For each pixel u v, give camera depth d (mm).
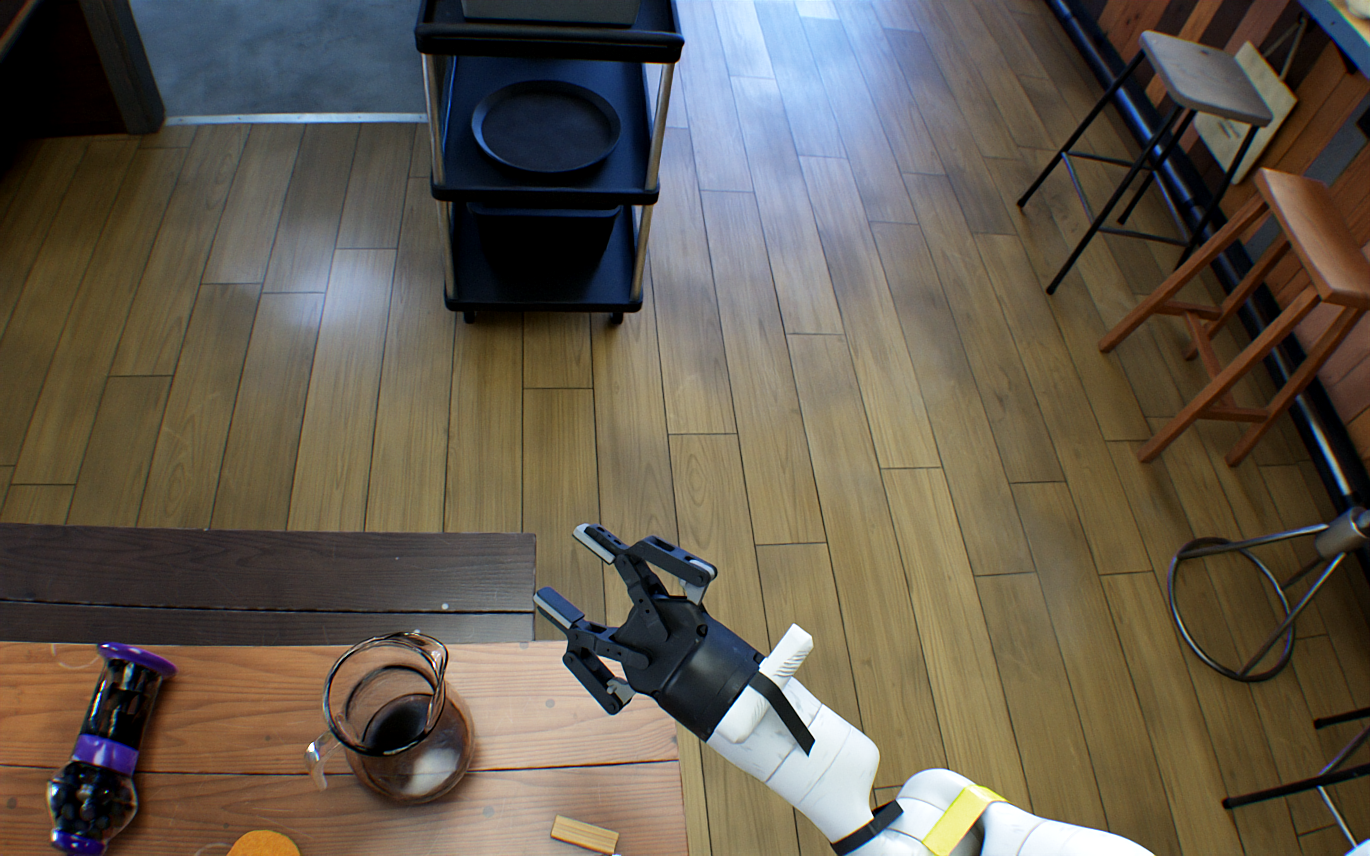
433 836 915
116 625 1262
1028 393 2402
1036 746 1832
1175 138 2541
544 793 960
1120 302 2684
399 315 2239
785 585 1971
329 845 891
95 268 2186
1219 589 2128
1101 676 1947
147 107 2420
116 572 1308
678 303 2395
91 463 1874
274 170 2477
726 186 2696
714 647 587
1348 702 1987
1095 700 1911
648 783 983
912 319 2493
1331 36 2073
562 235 2199
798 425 2224
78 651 954
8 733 883
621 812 961
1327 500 2360
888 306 2507
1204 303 2758
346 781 932
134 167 2415
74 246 2218
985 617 1994
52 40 2162
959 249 2697
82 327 2075
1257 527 2262
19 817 836
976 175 2931
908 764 1777
